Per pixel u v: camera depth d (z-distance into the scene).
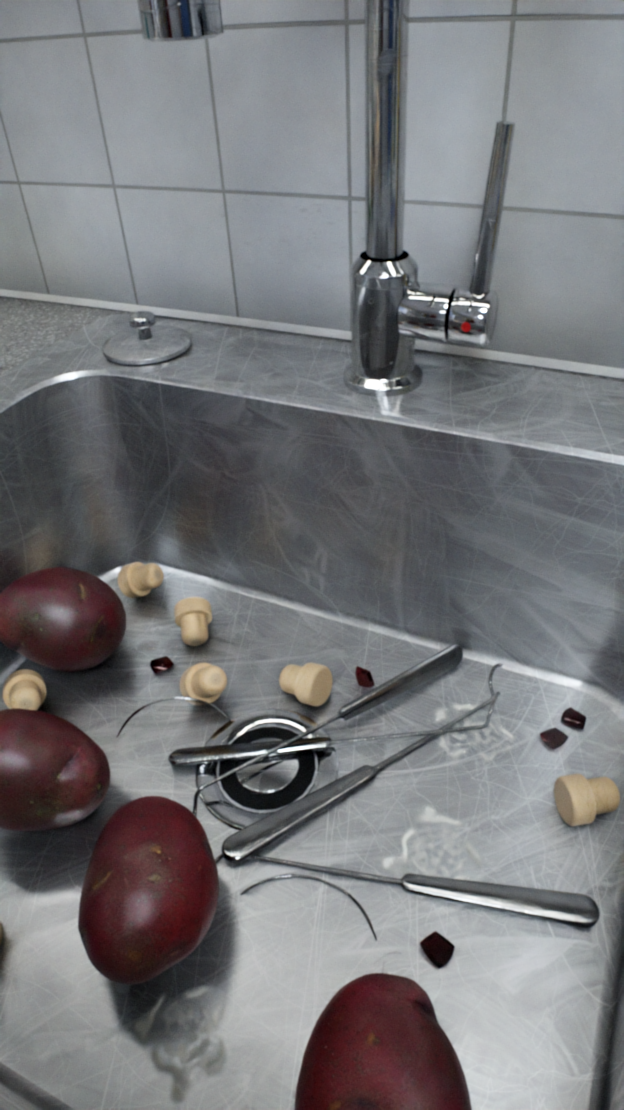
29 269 0.629
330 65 0.429
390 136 0.375
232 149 0.487
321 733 0.461
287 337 0.537
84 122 0.520
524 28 0.378
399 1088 0.252
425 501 0.458
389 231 0.406
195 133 0.491
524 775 0.431
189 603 0.523
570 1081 0.308
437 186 0.447
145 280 0.584
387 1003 0.283
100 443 0.541
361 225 0.482
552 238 0.437
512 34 0.382
